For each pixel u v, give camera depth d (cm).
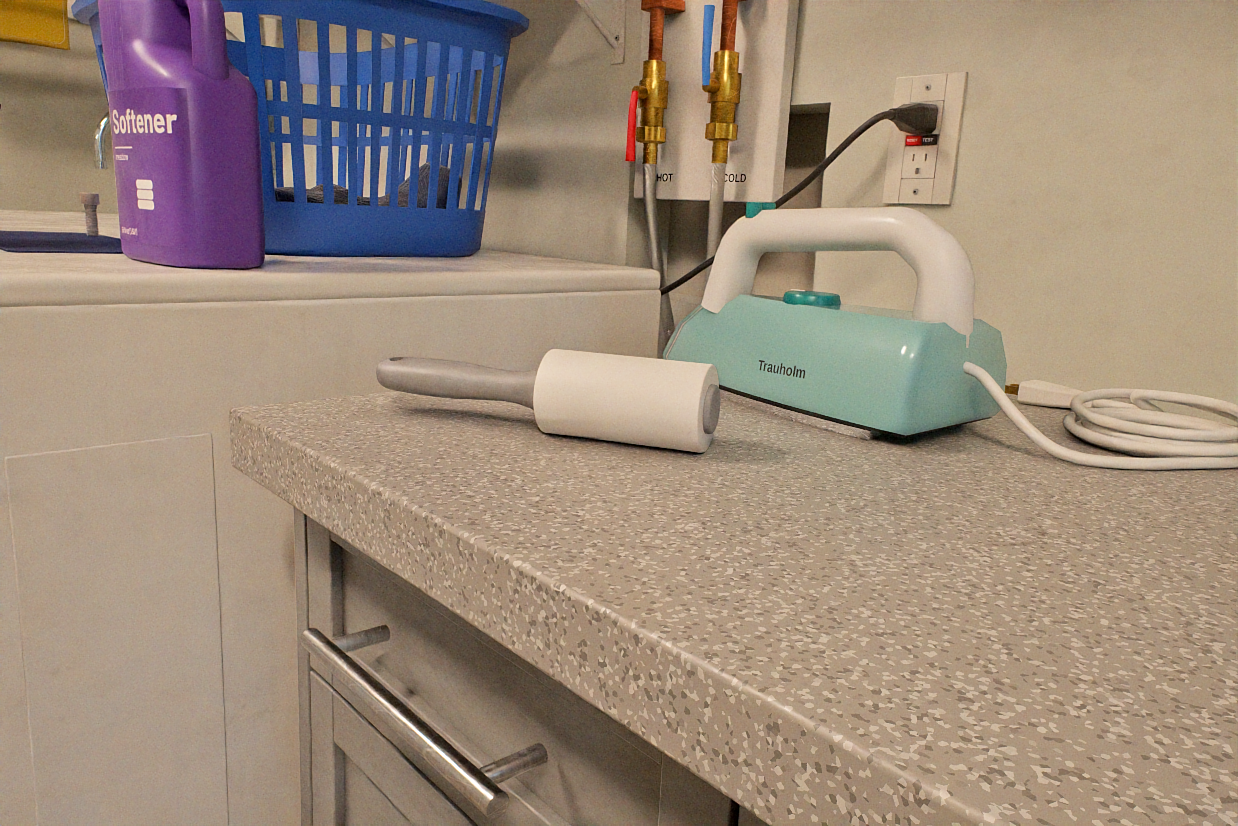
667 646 29.8
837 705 26.5
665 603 32.8
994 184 81.5
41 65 229.8
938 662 29.4
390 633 56.0
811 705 26.5
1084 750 25.0
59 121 234.3
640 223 119.3
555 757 44.0
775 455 53.8
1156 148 71.8
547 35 125.7
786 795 26.6
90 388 64.7
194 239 70.5
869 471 51.3
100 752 69.8
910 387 55.9
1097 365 76.7
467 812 49.5
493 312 85.2
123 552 68.0
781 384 64.1
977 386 60.3
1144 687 28.6
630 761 39.6
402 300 79.0
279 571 76.4
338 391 76.7
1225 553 41.0
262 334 71.7
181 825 75.1
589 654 33.0
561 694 41.6
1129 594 35.8
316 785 65.7
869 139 90.2
